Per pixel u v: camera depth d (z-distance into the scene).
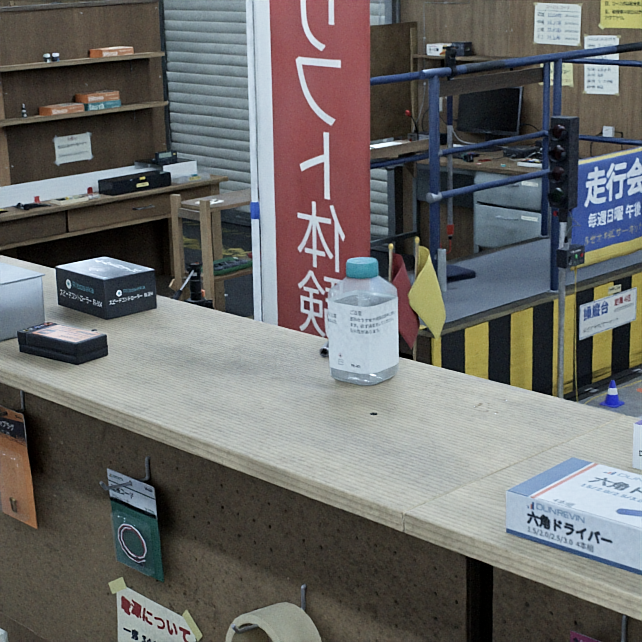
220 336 1.619
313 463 1.222
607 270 6.131
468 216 8.171
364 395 1.398
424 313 5.083
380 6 8.259
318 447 1.260
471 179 8.026
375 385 1.428
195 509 1.535
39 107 6.852
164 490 1.570
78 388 1.446
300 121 3.887
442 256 5.196
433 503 1.130
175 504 1.560
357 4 3.644
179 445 1.315
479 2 7.797
